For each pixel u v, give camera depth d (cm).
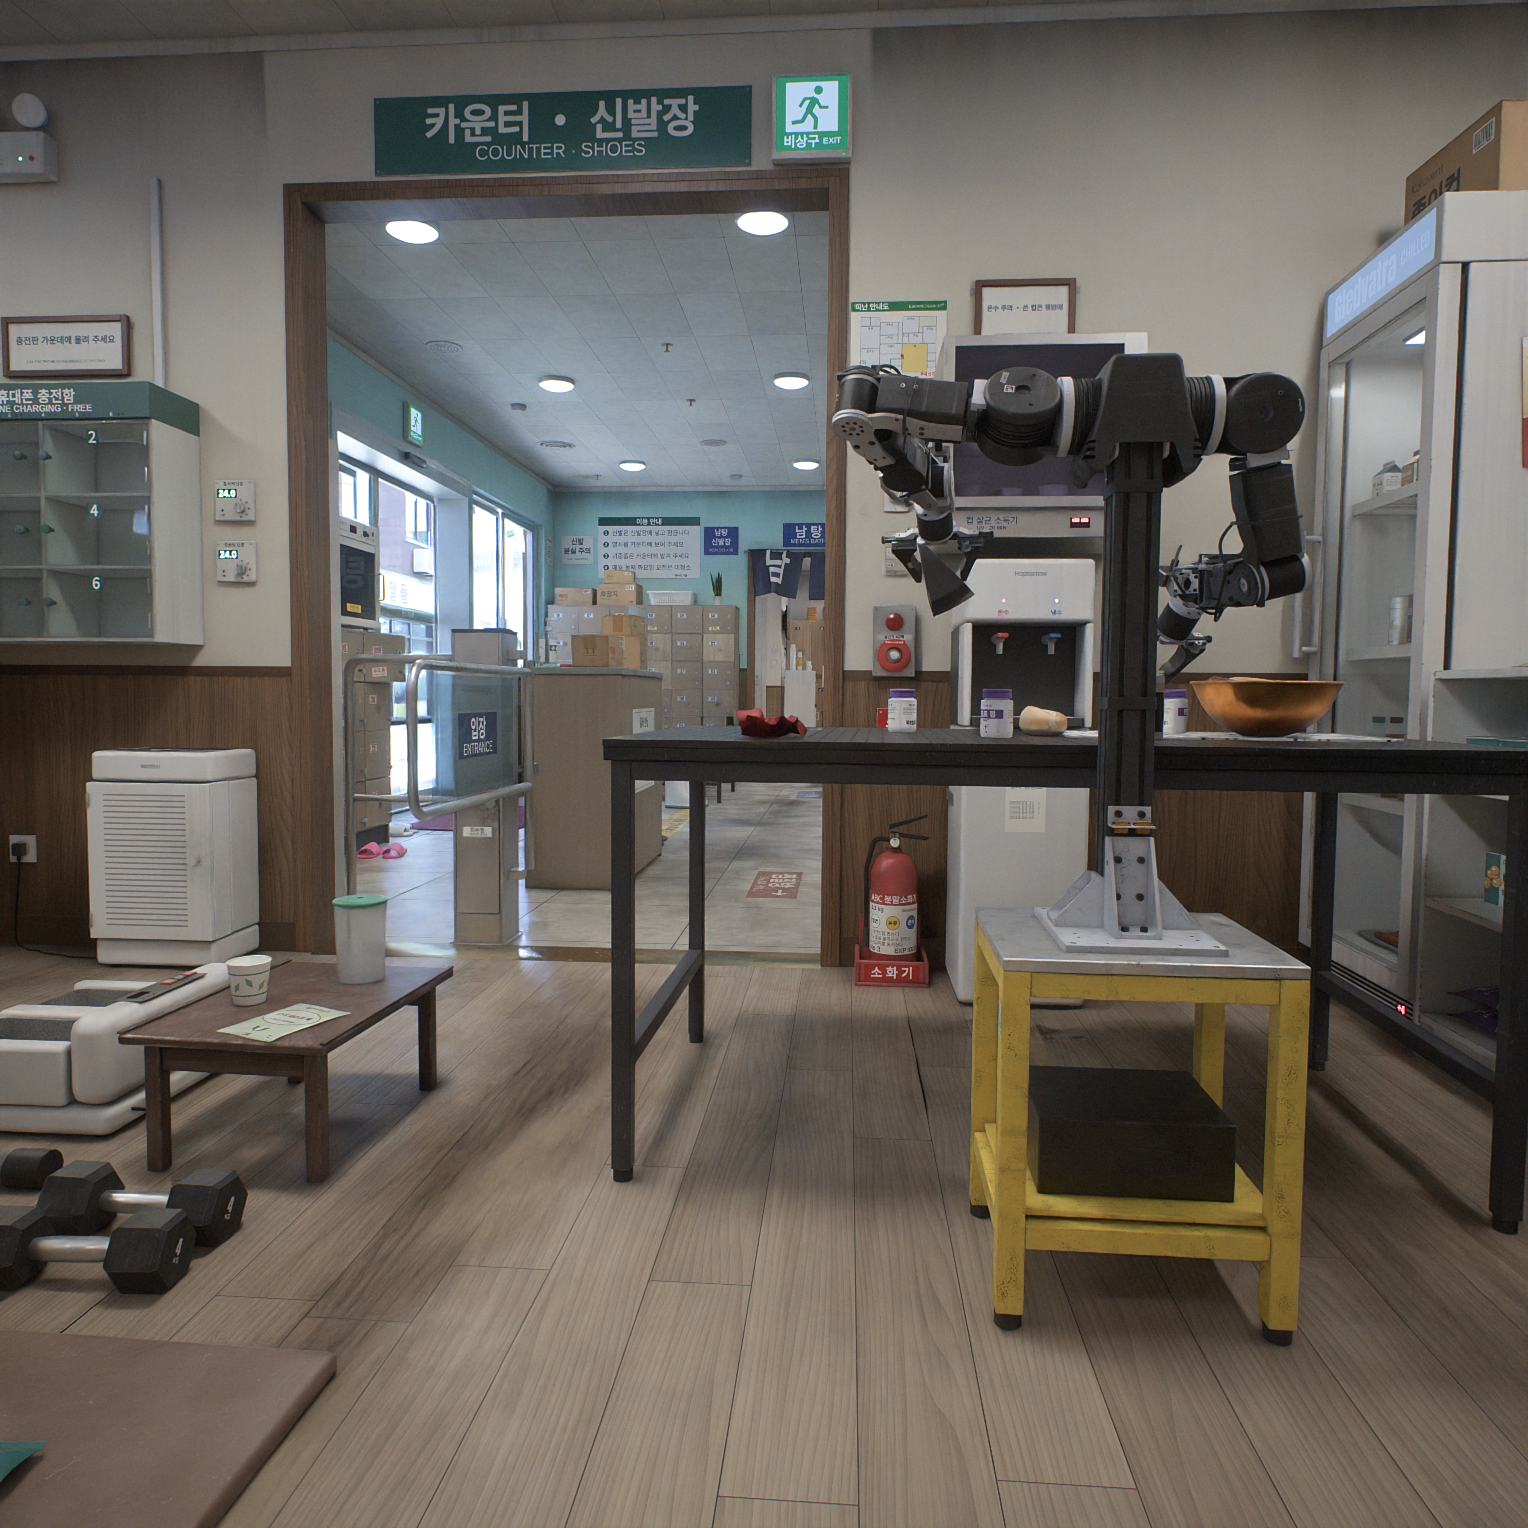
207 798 292.8
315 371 316.5
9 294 316.4
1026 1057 129.7
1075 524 265.8
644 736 176.6
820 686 1491.5
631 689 439.1
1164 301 291.7
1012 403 137.1
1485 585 232.3
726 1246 151.7
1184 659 176.6
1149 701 139.9
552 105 300.6
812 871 474.9
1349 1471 108.5
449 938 339.8
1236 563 151.9
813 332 553.0
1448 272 229.3
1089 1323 133.8
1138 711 140.2
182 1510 98.8
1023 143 292.2
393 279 486.7
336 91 305.6
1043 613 261.8
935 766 162.0
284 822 319.1
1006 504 265.3
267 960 190.8
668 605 935.0
